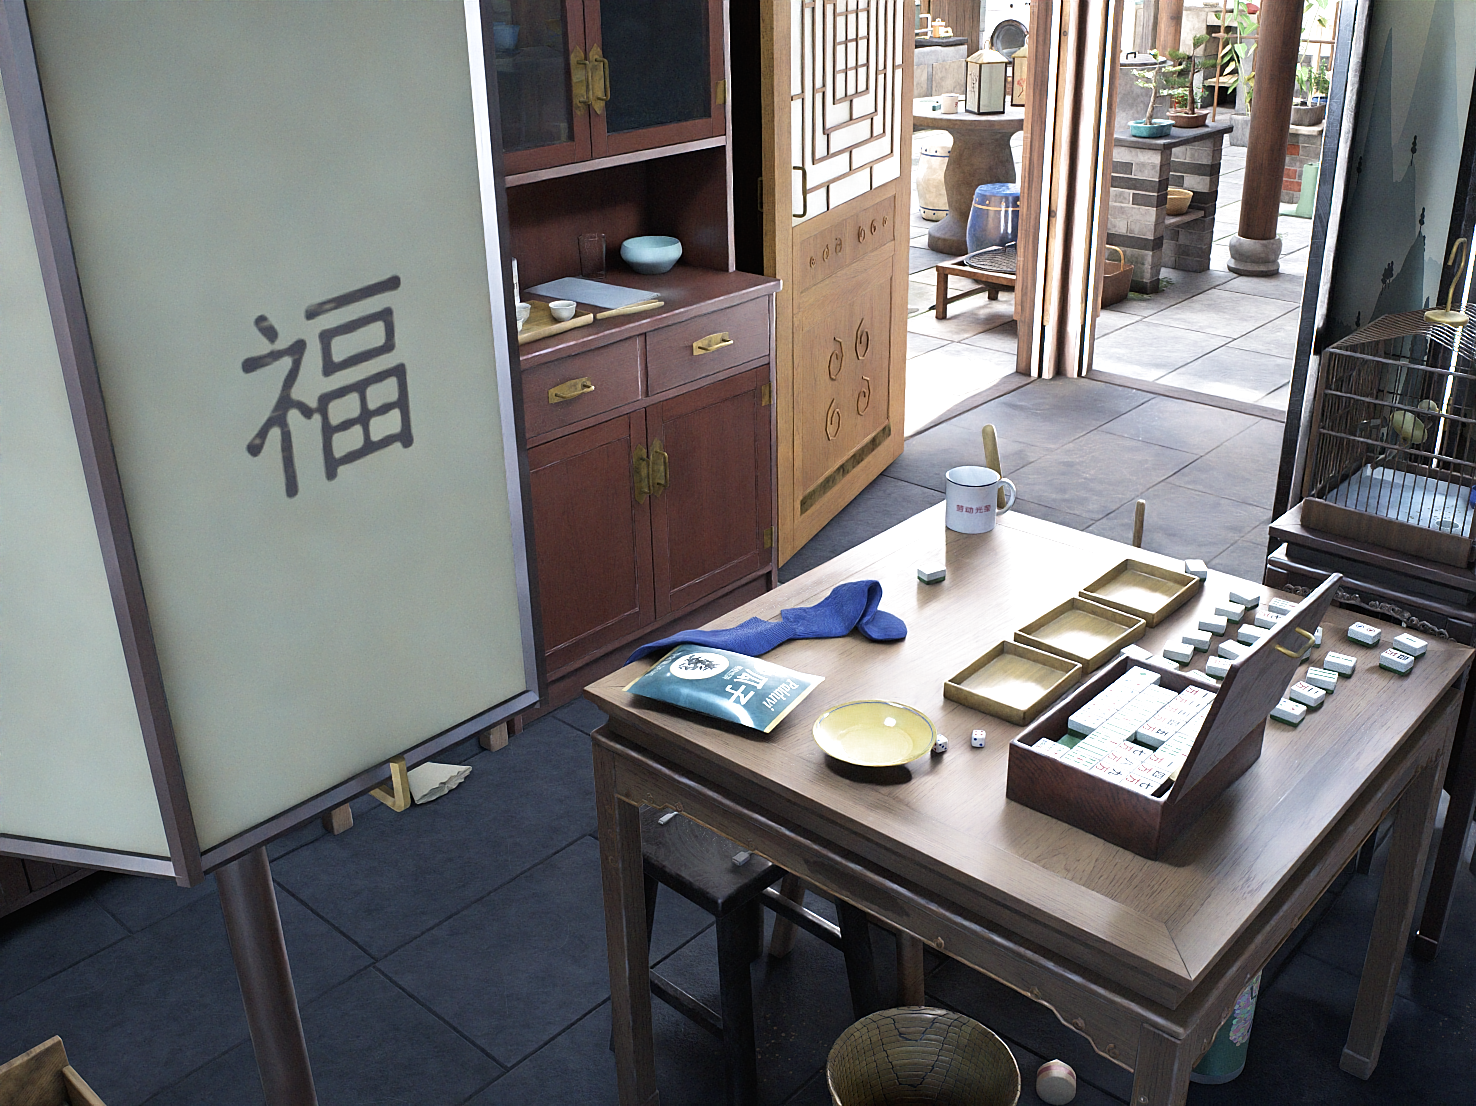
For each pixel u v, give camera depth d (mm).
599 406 3123
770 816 1721
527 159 2959
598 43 3016
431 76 453
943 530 2319
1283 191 8450
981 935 1524
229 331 424
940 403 5218
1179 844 1543
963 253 7313
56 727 451
